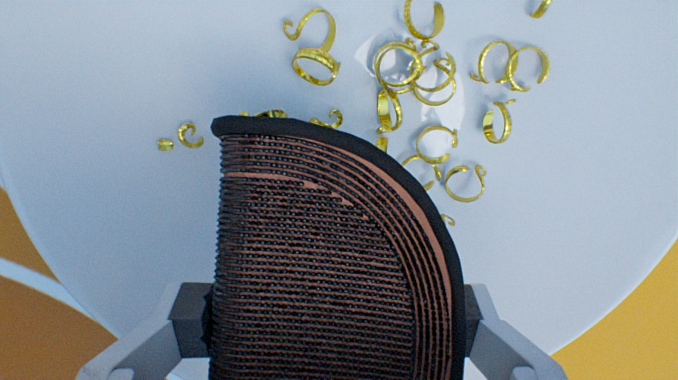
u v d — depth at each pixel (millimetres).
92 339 263
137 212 186
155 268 194
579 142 211
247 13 177
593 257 220
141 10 156
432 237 133
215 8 170
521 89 197
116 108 168
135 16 156
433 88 191
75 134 162
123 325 187
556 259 226
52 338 259
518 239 231
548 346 226
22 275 238
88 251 176
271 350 130
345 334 131
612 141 204
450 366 131
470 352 141
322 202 131
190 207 200
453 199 234
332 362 131
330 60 178
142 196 186
